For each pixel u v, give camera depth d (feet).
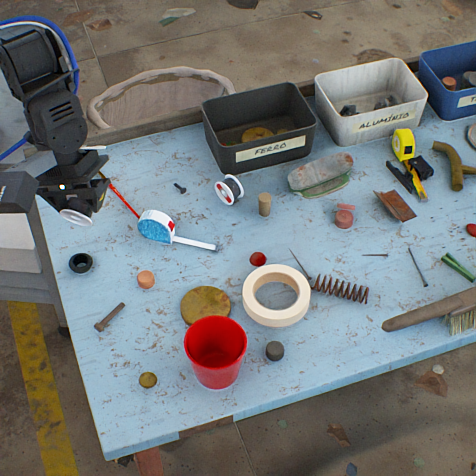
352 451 6.794
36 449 6.815
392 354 4.416
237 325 4.195
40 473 6.679
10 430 6.924
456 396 7.101
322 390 4.361
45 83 3.497
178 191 5.167
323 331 4.512
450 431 6.892
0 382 7.218
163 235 4.848
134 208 5.081
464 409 7.020
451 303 4.347
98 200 3.758
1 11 10.732
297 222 5.001
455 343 4.498
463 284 4.702
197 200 5.118
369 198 5.120
